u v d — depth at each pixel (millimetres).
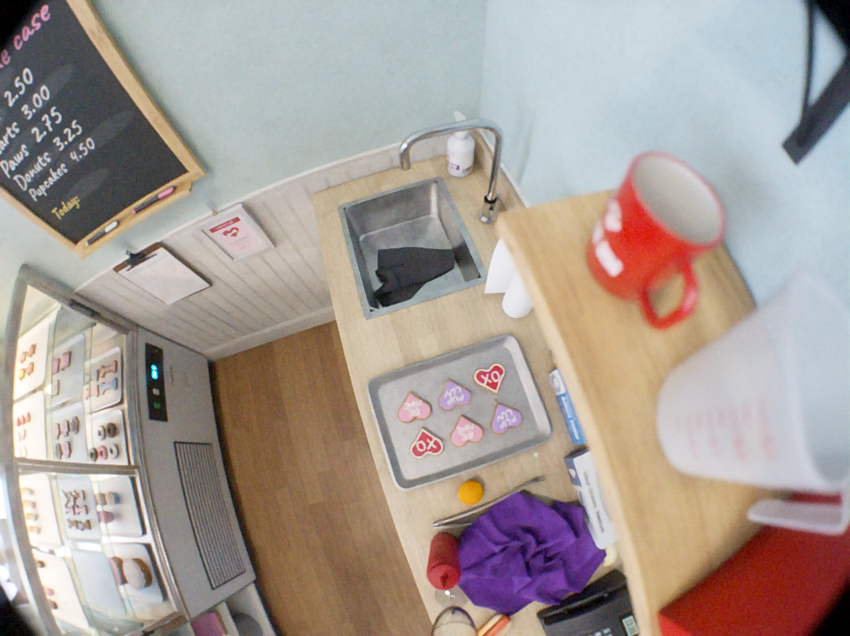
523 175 715
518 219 283
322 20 462
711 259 262
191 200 737
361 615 1206
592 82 373
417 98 714
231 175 728
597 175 463
